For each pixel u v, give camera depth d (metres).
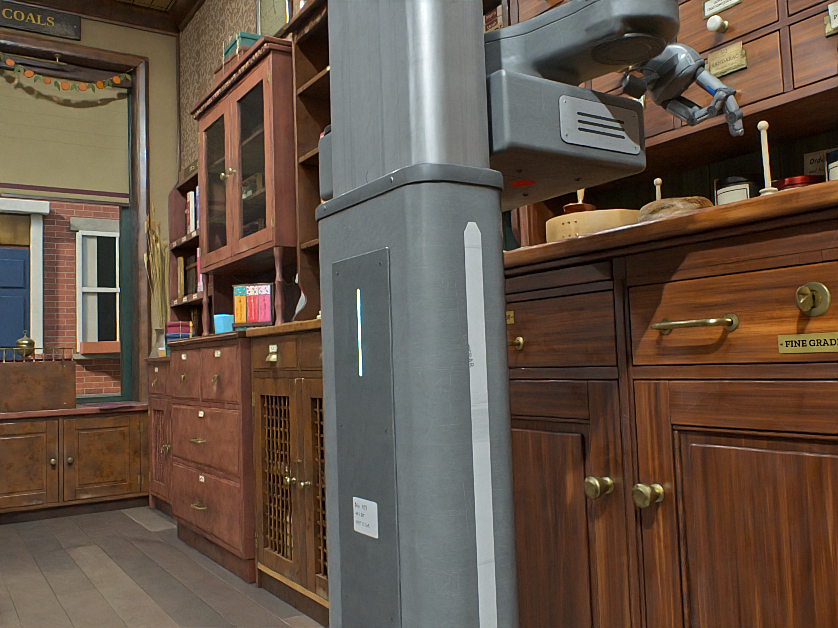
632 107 0.805
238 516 2.580
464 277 0.650
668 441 0.945
